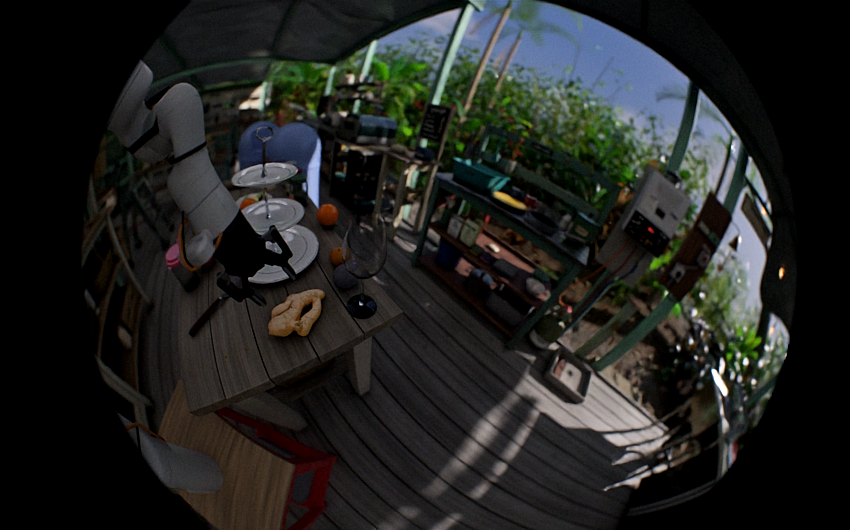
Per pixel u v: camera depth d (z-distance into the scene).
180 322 0.192
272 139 0.957
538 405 1.050
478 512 0.449
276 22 0.835
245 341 0.268
